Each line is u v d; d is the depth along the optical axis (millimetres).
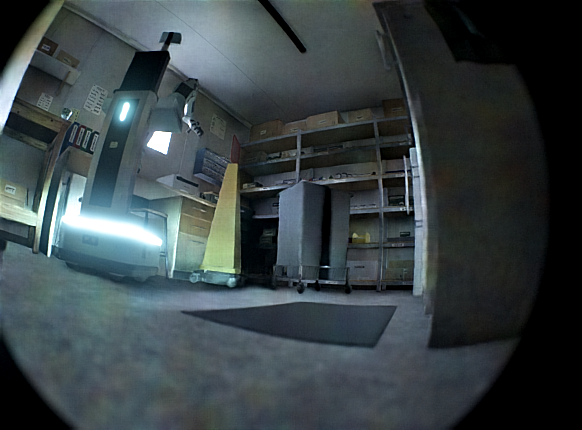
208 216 2626
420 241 1221
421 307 975
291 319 745
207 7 2055
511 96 337
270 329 576
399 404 180
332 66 2792
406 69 510
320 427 160
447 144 430
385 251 2887
